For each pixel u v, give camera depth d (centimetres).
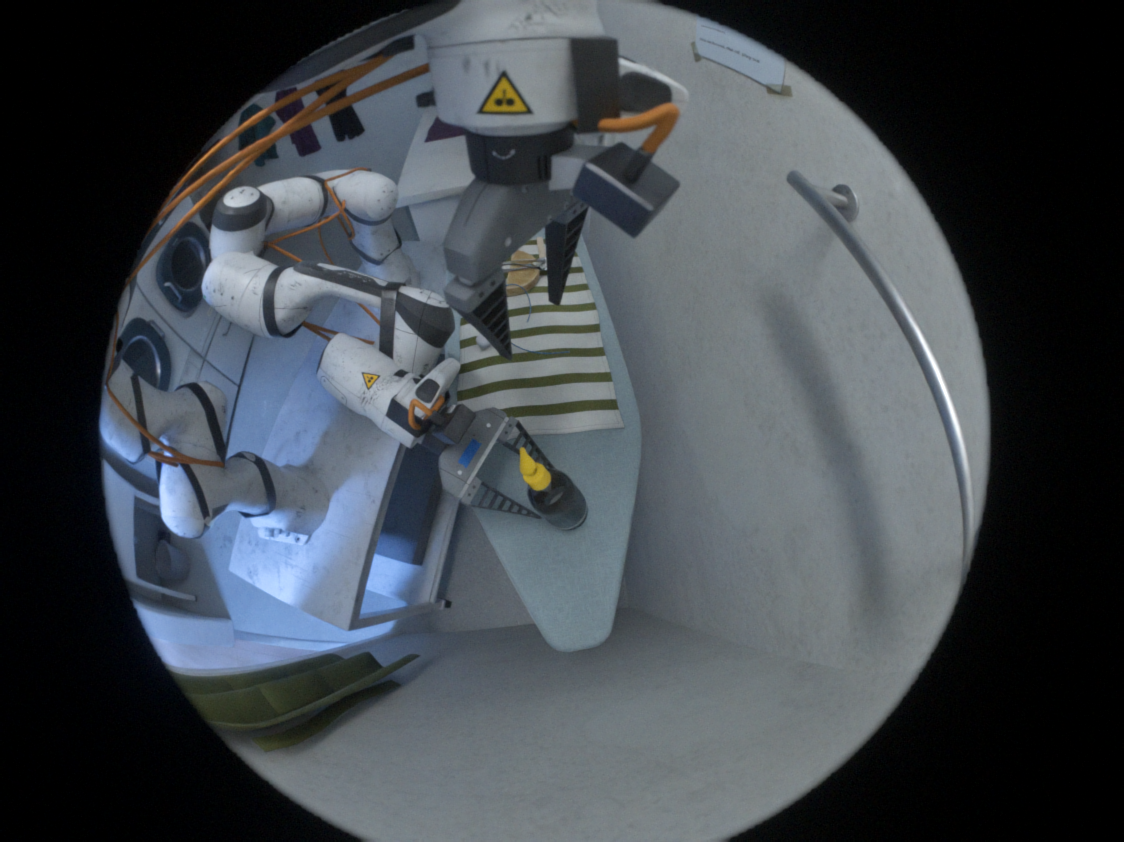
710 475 57.2
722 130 32.1
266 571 62.5
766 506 41.6
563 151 15.4
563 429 63.5
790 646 35.1
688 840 8.9
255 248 41.5
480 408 65.3
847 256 22.1
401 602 129.9
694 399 59.7
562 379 67.6
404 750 27.5
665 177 15.1
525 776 22.5
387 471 72.1
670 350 66.4
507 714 38.9
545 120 12.2
